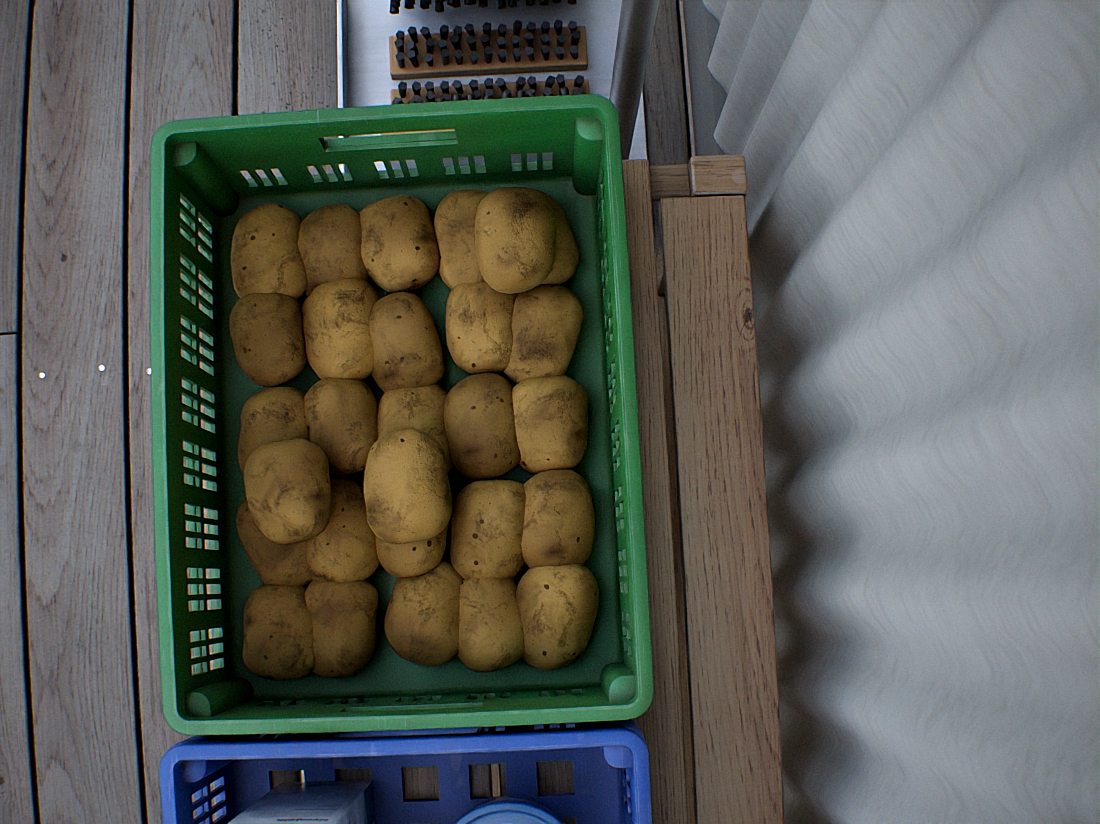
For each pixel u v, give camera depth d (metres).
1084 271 0.505
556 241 1.000
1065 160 0.481
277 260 0.995
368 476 0.945
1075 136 0.481
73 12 1.602
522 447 0.989
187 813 0.870
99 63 1.594
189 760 0.849
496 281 0.959
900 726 0.758
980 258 0.587
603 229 0.968
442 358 1.005
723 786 1.012
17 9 1.603
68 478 1.539
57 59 1.595
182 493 0.903
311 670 0.976
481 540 0.974
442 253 1.007
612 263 0.885
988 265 0.581
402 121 0.901
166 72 1.591
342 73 1.538
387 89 1.581
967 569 0.641
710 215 1.060
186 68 1.592
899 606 0.760
